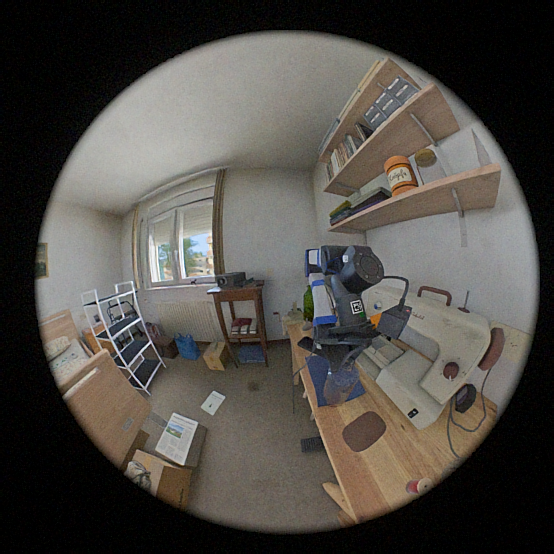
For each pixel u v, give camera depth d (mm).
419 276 288
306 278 1357
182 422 218
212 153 603
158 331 1012
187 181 857
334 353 178
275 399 664
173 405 350
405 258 350
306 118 355
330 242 1024
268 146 684
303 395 674
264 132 501
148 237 882
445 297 174
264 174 1039
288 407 589
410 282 334
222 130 375
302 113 308
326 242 1102
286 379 877
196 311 1124
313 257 412
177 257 1052
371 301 305
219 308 840
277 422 460
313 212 1225
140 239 837
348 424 118
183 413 331
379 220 379
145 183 463
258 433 361
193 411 389
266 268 1253
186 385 605
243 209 1097
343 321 188
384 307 253
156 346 783
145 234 851
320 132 493
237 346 1347
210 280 1185
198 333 1174
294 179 1107
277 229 1202
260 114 303
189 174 761
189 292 1150
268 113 302
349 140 262
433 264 221
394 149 152
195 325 1150
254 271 1247
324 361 343
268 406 595
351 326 163
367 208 324
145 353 719
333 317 354
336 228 590
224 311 1268
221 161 760
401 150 137
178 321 1073
